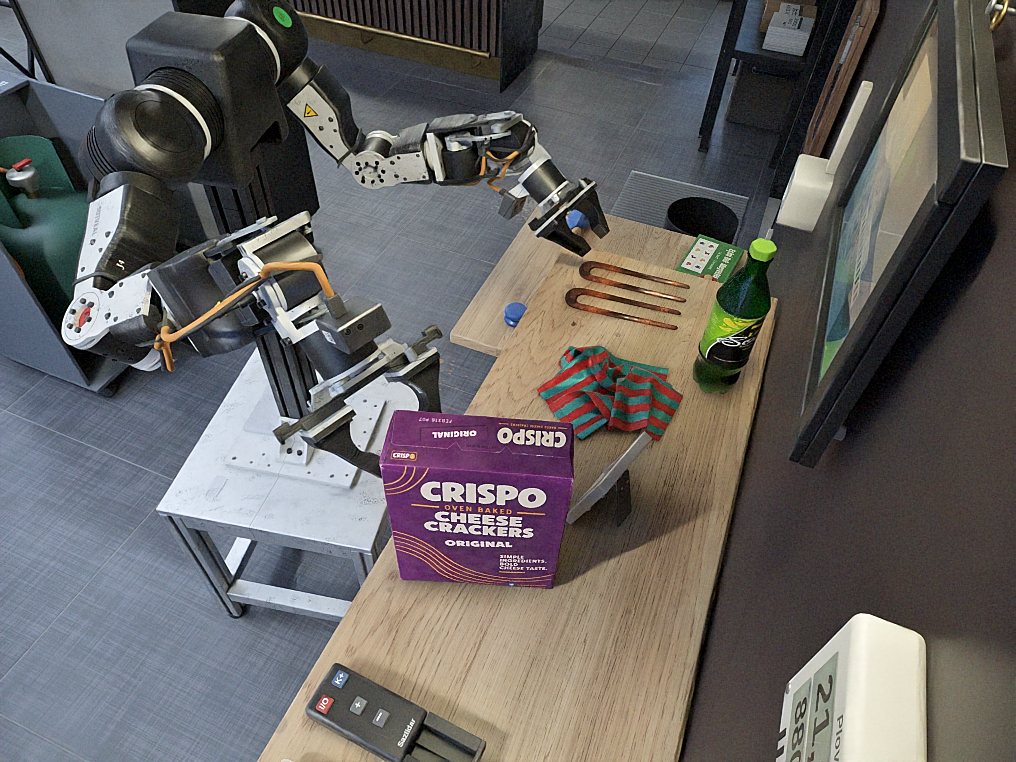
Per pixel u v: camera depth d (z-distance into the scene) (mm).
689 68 3676
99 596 1623
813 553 421
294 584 1661
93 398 2018
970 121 307
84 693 1480
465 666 668
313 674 657
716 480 825
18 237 1729
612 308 1024
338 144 1029
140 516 1767
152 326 606
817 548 416
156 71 793
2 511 1762
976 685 203
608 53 3763
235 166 850
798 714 271
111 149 702
